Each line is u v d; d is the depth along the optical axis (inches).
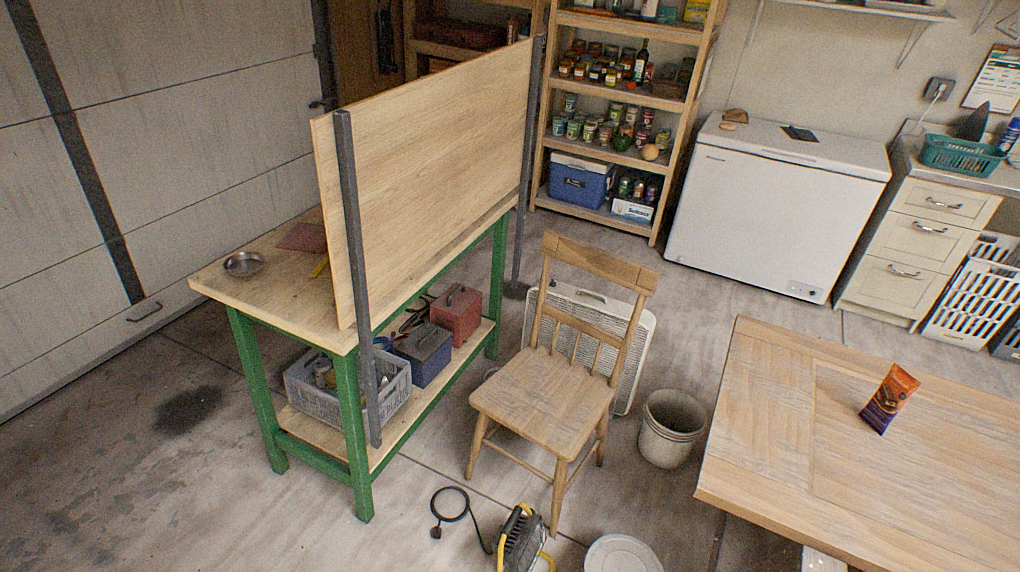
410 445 86.07
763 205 117.74
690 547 75.14
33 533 71.03
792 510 48.12
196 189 101.61
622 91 125.58
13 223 77.19
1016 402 61.13
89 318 91.15
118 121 85.54
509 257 133.19
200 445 83.62
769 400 58.96
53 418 85.99
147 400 90.10
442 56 140.16
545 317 91.91
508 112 69.66
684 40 114.49
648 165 131.42
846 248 114.41
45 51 74.22
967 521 48.77
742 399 58.83
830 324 119.10
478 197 69.55
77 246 85.87
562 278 127.17
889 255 111.61
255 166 112.18
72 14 75.73
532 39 69.28
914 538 46.64
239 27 99.16
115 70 82.86
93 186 85.15
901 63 111.92
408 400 80.98
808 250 118.13
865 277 115.87
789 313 121.49
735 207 120.68
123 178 88.98
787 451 53.44
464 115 59.65
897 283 113.85
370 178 48.07
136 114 87.66
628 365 86.40
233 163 107.14
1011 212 117.29
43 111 76.23
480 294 91.34
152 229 96.26
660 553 74.17
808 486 50.37
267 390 71.41
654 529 76.99
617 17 123.71
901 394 53.25
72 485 76.89
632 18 123.25
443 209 62.09
